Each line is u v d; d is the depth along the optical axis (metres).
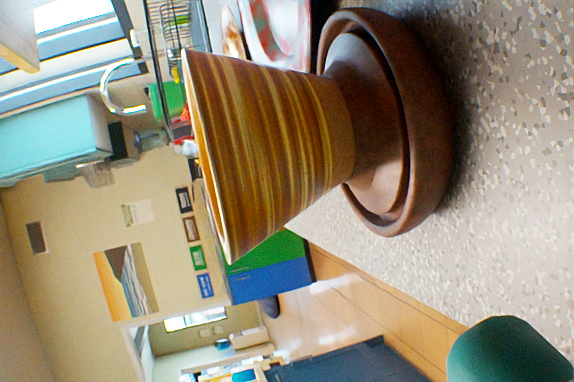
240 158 0.161
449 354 0.081
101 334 4.722
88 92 2.275
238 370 8.785
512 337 0.073
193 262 4.853
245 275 4.529
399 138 0.175
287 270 4.610
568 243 0.124
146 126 4.491
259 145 0.165
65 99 2.252
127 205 4.697
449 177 0.190
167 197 4.784
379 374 2.527
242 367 8.894
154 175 4.742
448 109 0.171
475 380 0.072
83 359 4.692
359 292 3.396
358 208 0.244
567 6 0.099
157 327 11.890
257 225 0.177
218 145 0.156
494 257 0.168
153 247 4.787
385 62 0.176
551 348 0.071
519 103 0.134
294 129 0.174
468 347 0.076
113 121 3.654
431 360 2.354
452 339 2.073
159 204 4.772
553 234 0.131
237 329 12.330
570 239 0.123
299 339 6.793
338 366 2.772
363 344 2.988
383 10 0.206
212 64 0.170
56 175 3.578
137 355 4.883
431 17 0.169
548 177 0.128
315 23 0.303
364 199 0.223
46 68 2.169
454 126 0.176
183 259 4.859
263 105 0.169
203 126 0.155
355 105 0.186
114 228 4.690
